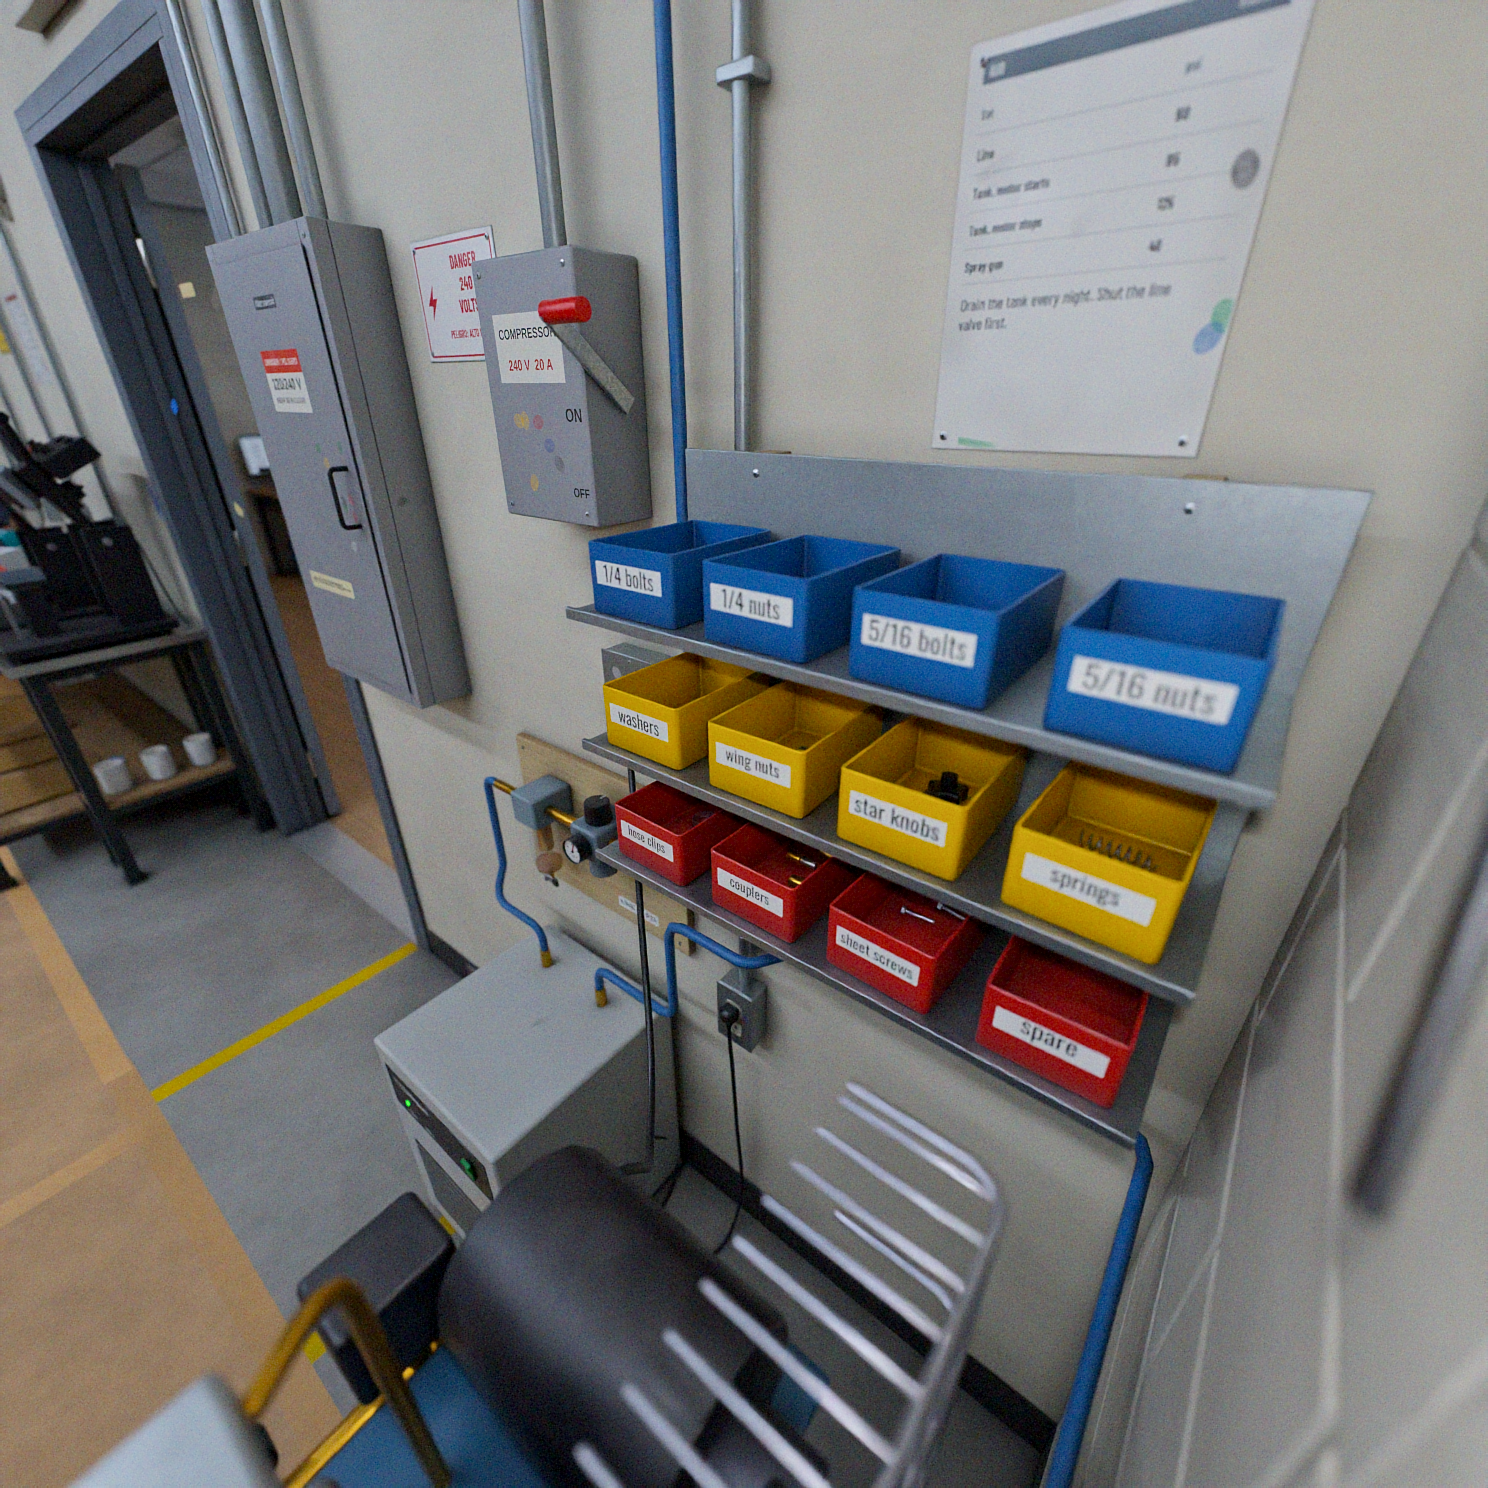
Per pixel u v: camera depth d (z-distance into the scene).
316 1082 1.699
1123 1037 0.599
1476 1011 0.220
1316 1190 0.306
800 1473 0.242
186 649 2.314
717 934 1.148
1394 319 0.443
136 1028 1.843
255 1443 0.280
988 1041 0.585
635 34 0.680
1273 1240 0.340
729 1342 0.415
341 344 1.024
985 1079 0.897
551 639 1.135
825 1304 1.287
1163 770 0.407
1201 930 0.505
